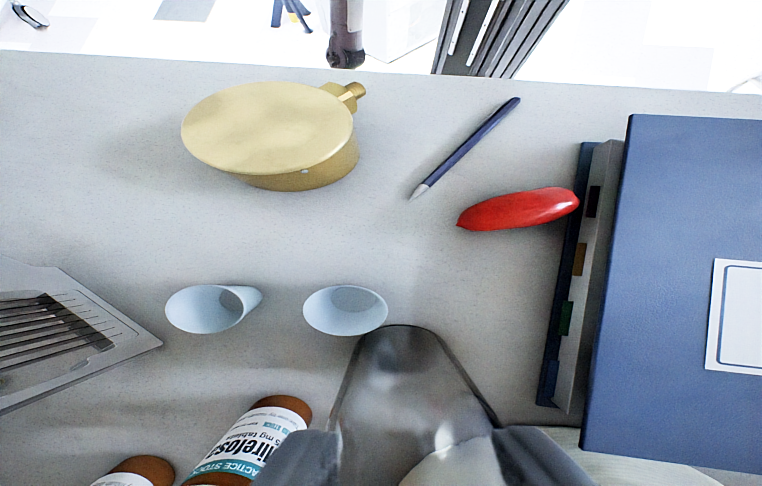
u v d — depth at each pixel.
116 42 1.309
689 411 0.114
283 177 0.146
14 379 0.170
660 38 1.146
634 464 0.122
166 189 0.185
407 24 1.036
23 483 0.159
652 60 1.131
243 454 0.111
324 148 0.137
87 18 1.343
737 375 0.115
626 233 0.127
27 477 0.160
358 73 0.191
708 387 0.115
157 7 1.328
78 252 0.181
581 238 0.157
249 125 0.142
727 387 0.114
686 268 0.123
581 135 0.174
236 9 1.299
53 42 1.331
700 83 1.103
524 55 0.482
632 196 0.130
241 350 0.165
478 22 0.417
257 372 0.162
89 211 0.186
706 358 0.116
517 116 0.179
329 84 0.146
